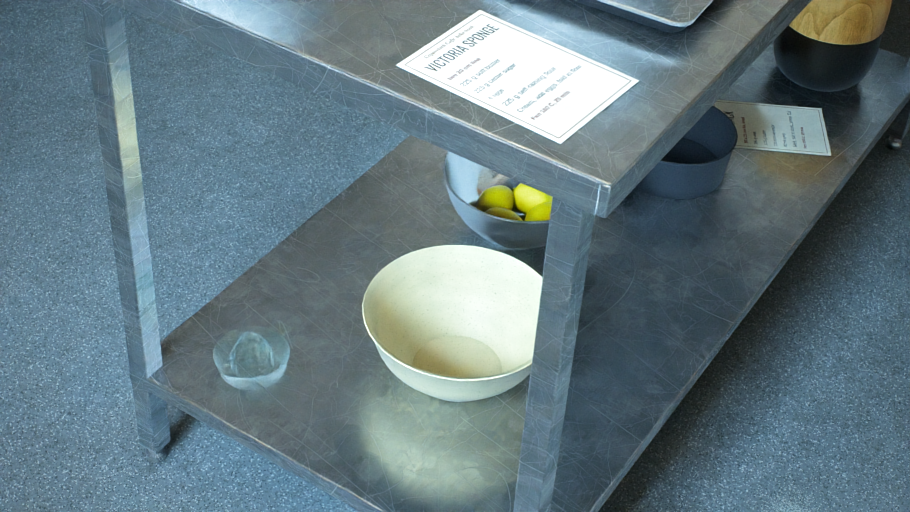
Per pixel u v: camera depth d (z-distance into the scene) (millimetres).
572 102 1514
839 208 2870
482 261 2219
